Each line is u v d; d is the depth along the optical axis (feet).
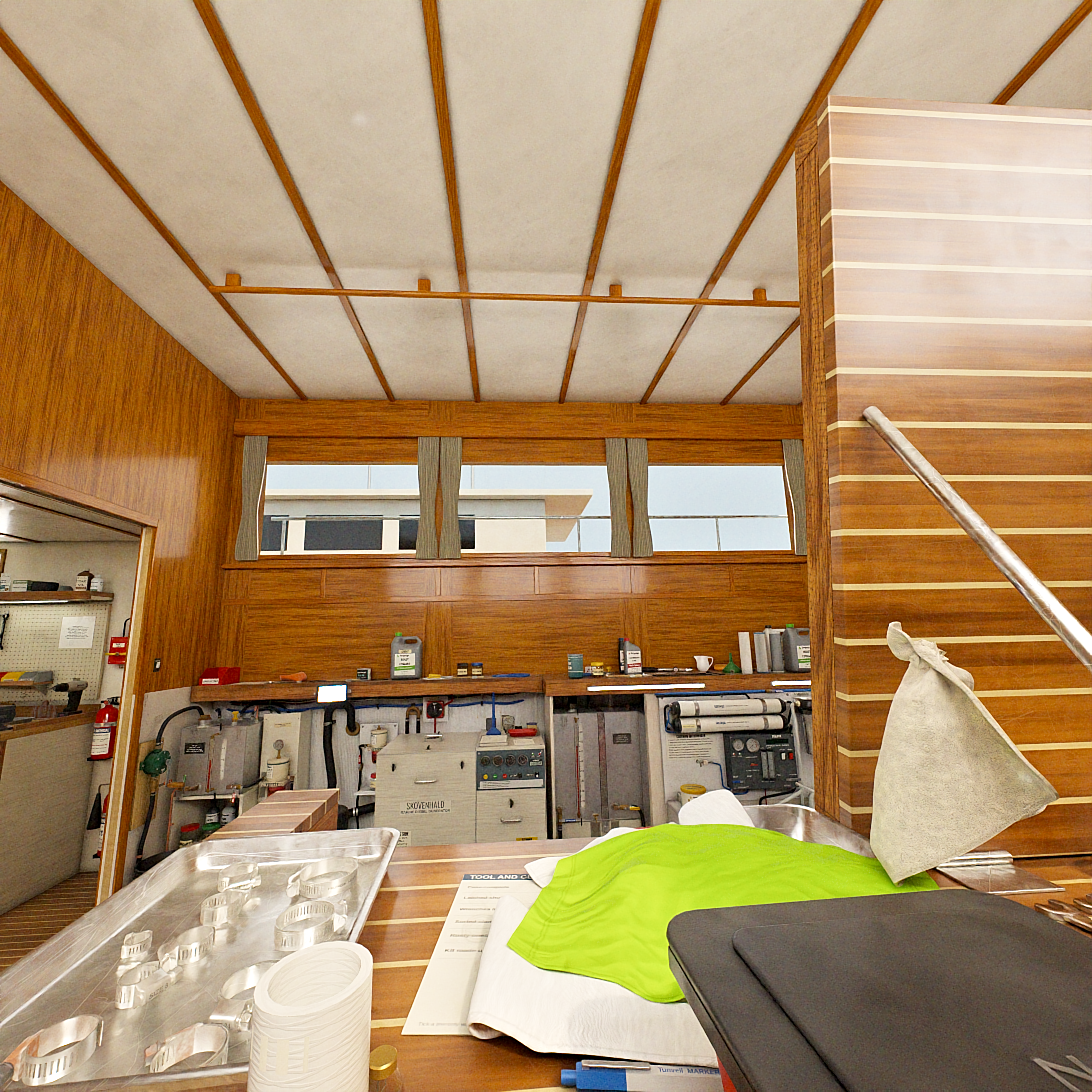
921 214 1.665
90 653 10.014
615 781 9.534
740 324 8.964
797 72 4.957
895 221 1.658
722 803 1.587
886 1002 0.582
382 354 9.662
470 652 10.587
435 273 7.563
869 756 1.586
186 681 9.263
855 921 0.746
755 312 8.638
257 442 10.986
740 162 5.889
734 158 5.838
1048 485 1.661
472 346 9.386
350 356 9.707
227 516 10.682
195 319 8.510
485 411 11.593
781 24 4.564
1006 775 1.157
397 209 6.430
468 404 11.596
